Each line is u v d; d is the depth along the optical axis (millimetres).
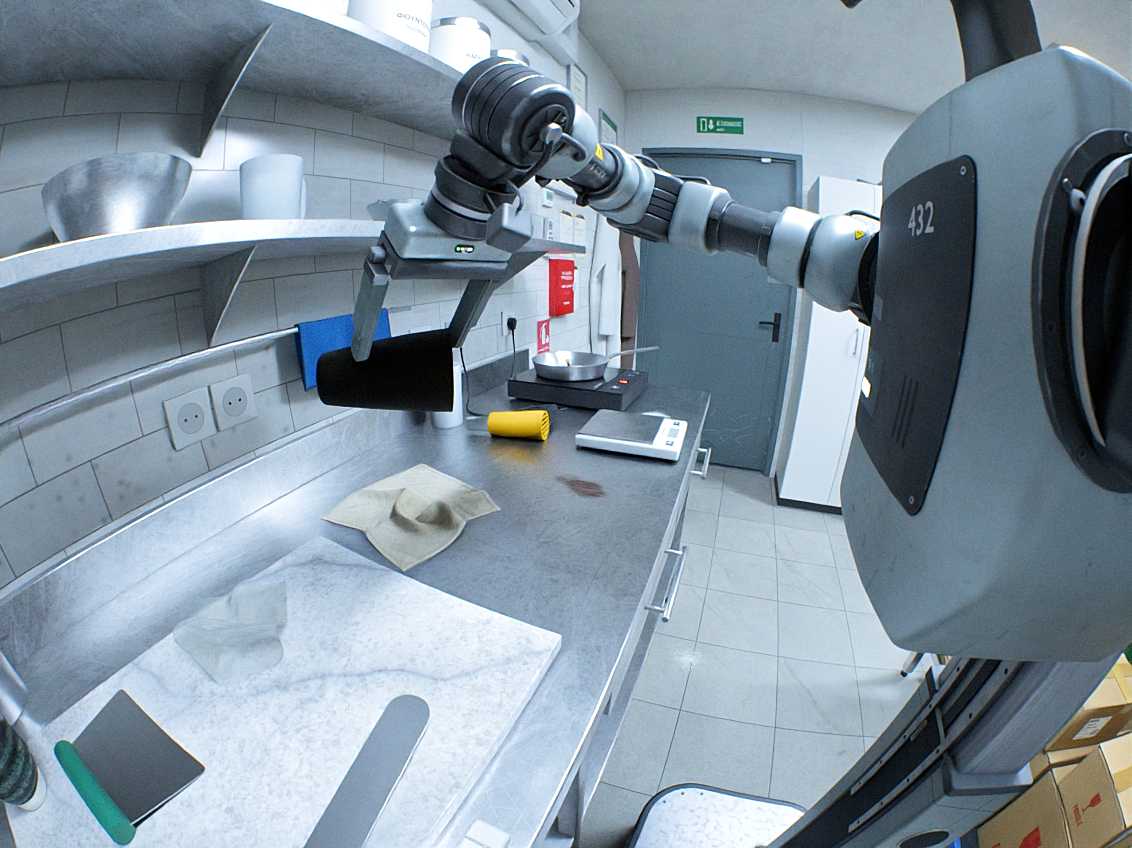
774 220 405
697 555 2000
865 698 1117
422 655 377
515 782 278
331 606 425
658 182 463
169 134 342
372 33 396
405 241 282
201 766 201
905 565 162
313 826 193
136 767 163
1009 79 61
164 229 260
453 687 345
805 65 1483
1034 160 66
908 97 1413
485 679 357
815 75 1557
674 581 686
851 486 263
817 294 395
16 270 122
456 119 253
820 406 2095
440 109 724
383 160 782
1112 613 72
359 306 334
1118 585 67
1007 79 62
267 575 456
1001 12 71
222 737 237
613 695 517
